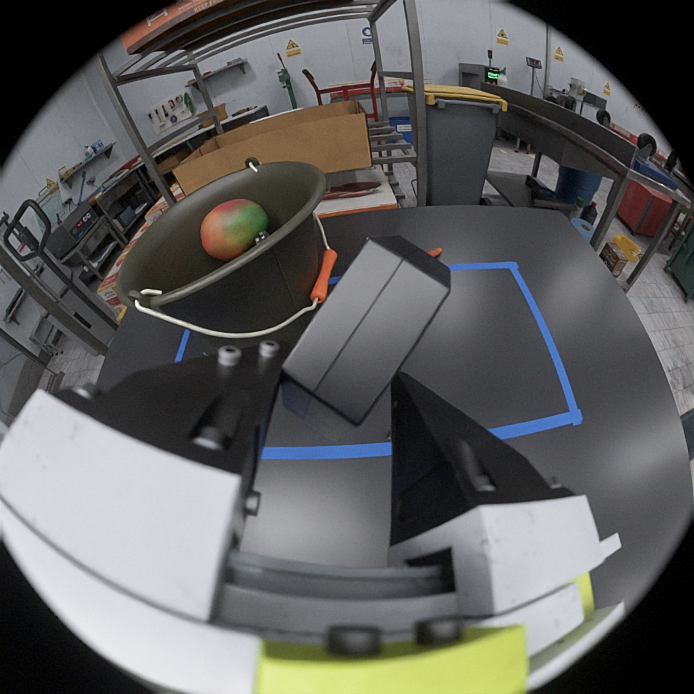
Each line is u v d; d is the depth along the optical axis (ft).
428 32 5.132
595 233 2.413
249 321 1.033
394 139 2.725
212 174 1.979
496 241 1.674
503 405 1.106
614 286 1.300
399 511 0.216
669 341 2.865
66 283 2.312
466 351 1.283
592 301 1.279
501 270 1.523
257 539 0.976
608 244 2.966
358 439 1.157
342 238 1.919
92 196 6.776
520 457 0.197
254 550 0.949
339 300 0.235
